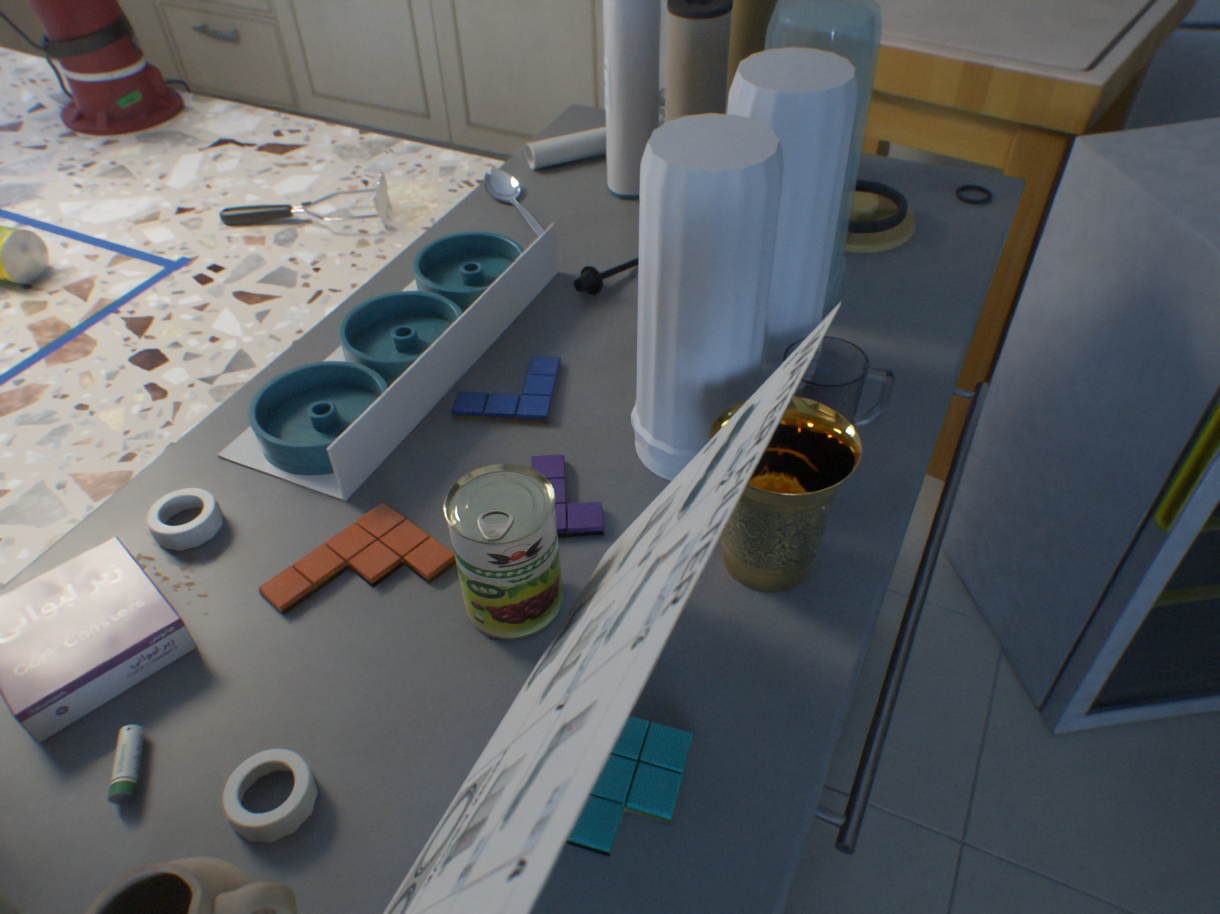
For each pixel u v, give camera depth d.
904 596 1.828
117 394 1.189
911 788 1.548
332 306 1.319
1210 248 1.119
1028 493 1.563
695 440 0.757
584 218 1.121
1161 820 1.505
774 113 0.695
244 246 1.440
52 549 0.761
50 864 0.578
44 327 1.297
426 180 1.581
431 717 0.640
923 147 1.669
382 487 0.801
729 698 0.644
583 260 1.054
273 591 0.710
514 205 1.148
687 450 0.767
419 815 0.591
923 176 1.168
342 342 0.892
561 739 0.391
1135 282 1.247
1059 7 1.635
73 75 1.696
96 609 0.670
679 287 0.663
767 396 0.498
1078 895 1.425
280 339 1.266
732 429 0.534
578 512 0.759
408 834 0.582
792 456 0.705
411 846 0.577
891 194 1.088
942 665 1.715
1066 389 1.423
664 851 0.570
